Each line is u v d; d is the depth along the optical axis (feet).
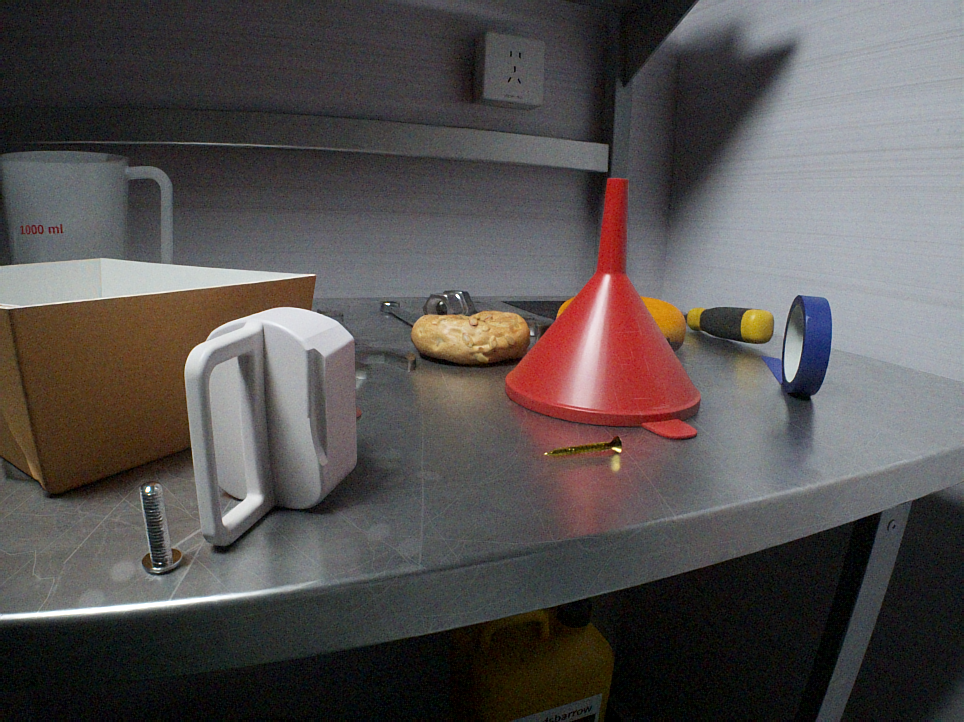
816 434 0.914
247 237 2.202
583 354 0.978
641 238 2.879
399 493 0.667
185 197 2.082
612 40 2.481
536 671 2.050
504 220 2.586
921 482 0.829
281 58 2.092
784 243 2.240
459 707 2.180
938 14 1.537
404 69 2.273
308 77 2.146
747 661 2.470
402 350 1.308
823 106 2.003
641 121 2.730
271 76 2.095
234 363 0.578
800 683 2.178
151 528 0.473
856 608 1.276
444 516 0.618
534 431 0.893
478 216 2.537
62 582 0.444
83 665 0.417
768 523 0.690
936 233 1.647
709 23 2.516
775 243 2.284
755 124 2.328
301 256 2.297
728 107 2.465
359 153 2.288
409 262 2.469
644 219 2.860
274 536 0.556
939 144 1.604
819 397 1.139
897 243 1.780
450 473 0.728
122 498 0.603
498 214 2.569
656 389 0.953
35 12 1.723
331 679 2.794
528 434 0.879
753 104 2.327
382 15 2.189
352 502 0.638
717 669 2.657
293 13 2.066
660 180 2.845
